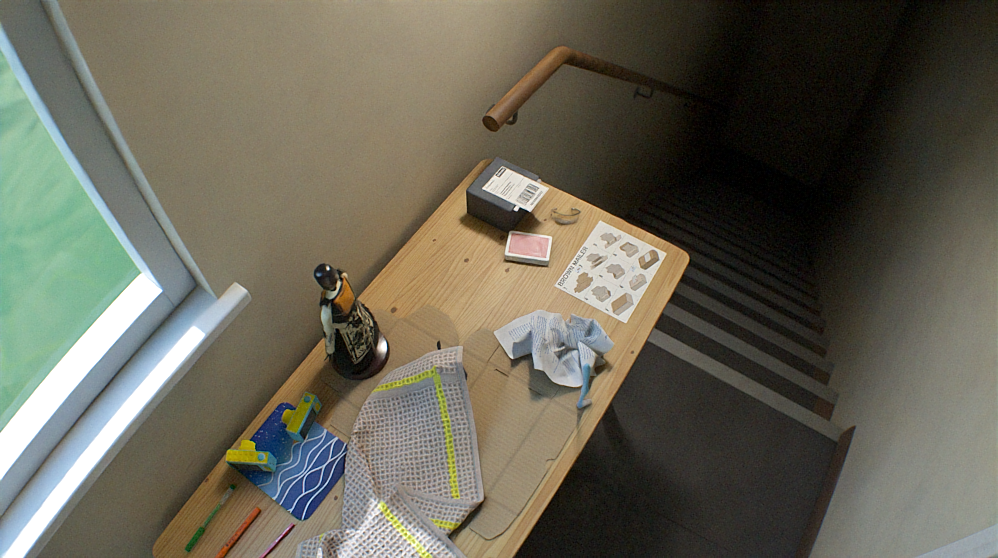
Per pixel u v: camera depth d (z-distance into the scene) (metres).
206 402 0.976
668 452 1.835
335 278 0.940
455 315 1.220
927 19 3.227
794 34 5.362
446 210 1.364
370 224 1.193
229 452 1.008
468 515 1.004
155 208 0.739
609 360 1.166
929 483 1.085
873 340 2.012
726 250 3.678
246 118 0.775
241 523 0.987
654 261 1.290
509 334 1.188
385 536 0.958
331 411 1.108
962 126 1.866
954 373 1.218
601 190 2.747
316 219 1.030
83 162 0.627
